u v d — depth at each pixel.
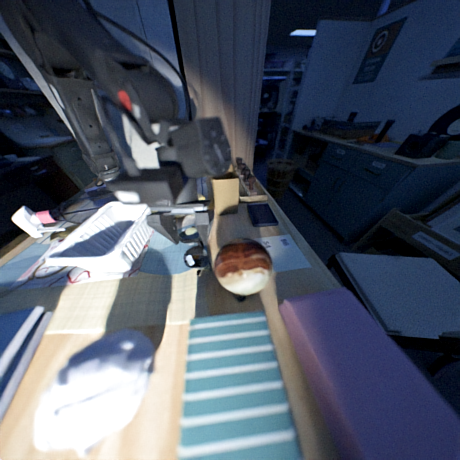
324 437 0.141
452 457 0.111
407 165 0.885
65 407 0.117
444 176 0.947
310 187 1.763
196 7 0.393
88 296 0.249
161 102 0.186
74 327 0.214
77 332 0.210
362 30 1.424
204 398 0.135
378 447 0.114
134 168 0.150
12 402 0.161
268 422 0.124
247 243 0.213
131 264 0.284
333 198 1.452
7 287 0.264
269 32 3.147
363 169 1.138
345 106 1.748
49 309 0.234
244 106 0.564
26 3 0.176
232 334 0.172
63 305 0.239
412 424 0.122
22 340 0.183
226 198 0.384
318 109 1.856
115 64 0.159
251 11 0.410
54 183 1.638
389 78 1.319
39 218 0.324
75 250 0.259
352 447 0.120
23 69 1.638
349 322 0.179
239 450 0.115
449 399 0.689
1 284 0.269
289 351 0.190
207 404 0.132
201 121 0.156
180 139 0.179
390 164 0.967
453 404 0.678
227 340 0.167
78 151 1.779
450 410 0.127
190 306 0.234
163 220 0.261
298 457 0.112
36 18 0.182
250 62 0.481
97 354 0.136
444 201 1.038
